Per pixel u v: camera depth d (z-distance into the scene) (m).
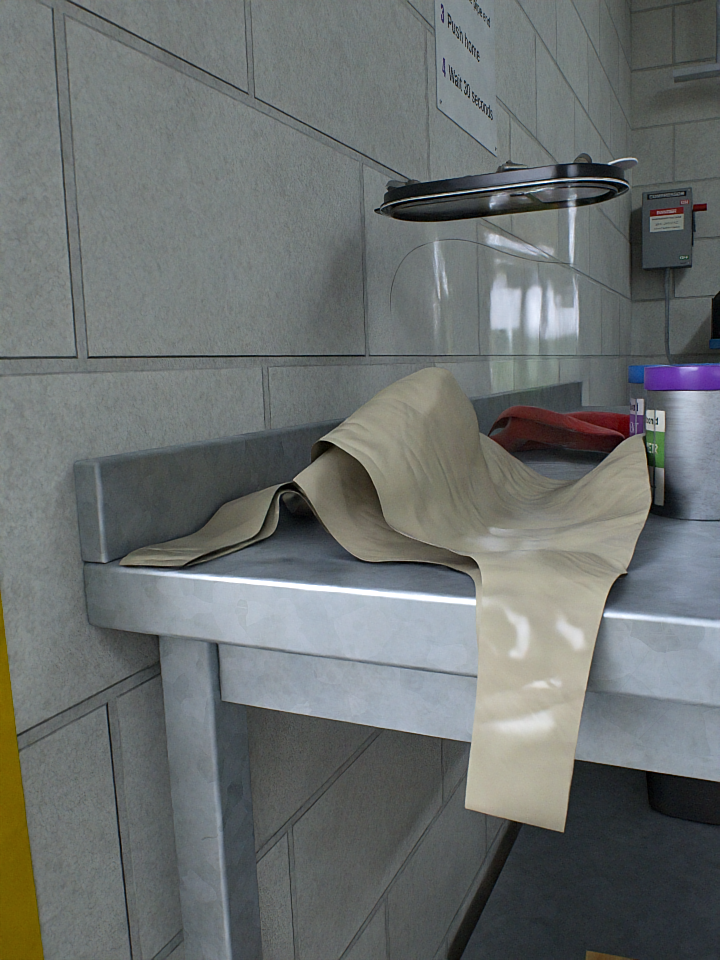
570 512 0.541
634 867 1.269
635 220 2.893
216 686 0.482
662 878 1.238
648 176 2.853
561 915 1.165
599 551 0.432
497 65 1.252
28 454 0.434
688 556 0.432
